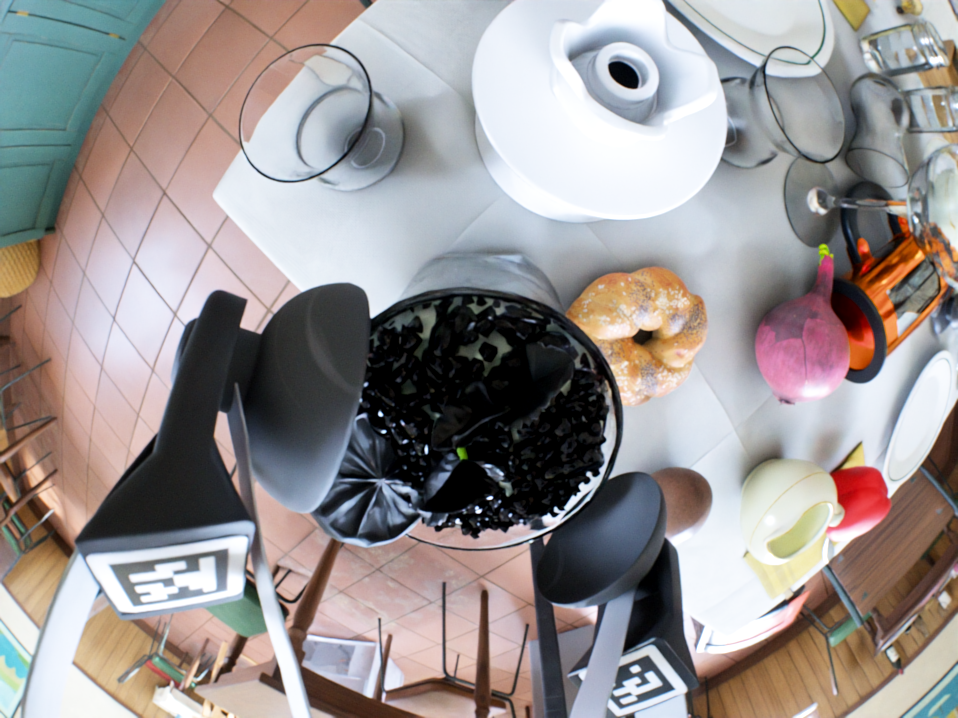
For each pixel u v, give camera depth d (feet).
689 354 0.691
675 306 0.654
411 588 4.561
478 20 0.556
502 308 0.261
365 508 0.276
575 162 0.436
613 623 0.217
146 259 3.094
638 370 0.700
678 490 0.739
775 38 0.481
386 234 0.711
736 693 5.396
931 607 2.479
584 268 0.727
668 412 0.831
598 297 0.681
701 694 6.104
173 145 2.680
